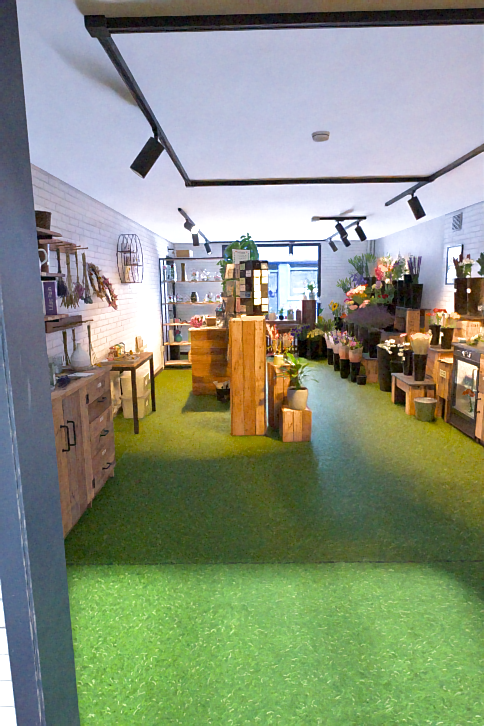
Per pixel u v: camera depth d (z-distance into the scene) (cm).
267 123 259.9
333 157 331.9
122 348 534.4
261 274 444.8
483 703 163.3
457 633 196.0
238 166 352.5
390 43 175.4
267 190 443.6
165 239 874.9
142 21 155.5
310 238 912.5
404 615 206.3
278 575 236.0
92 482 305.6
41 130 265.2
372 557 251.4
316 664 181.3
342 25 157.6
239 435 454.3
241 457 398.5
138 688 170.2
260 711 160.1
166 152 312.7
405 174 387.6
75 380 292.9
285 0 147.8
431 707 162.1
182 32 165.4
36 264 96.6
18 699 96.8
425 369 518.1
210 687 171.3
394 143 301.1
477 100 232.0
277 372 462.2
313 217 625.7
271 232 797.4
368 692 168.5
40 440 97.3
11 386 85.8
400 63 191.5
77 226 422.7
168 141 287.0
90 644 191.9
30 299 93.7
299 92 218.7
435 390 513.5
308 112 244.3
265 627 201.3
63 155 315.7
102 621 205.7
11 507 89.6
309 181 400.6
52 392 259.7
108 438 342.2
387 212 594.0
